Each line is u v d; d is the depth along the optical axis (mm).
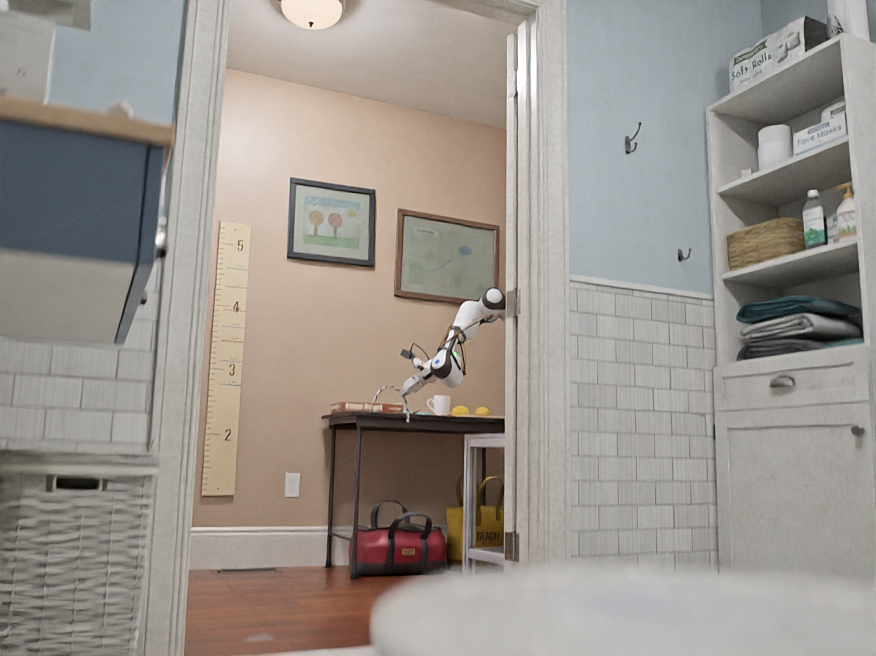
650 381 2583
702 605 399
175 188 2007
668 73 2836
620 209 2644
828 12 2554
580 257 2544
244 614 2509
